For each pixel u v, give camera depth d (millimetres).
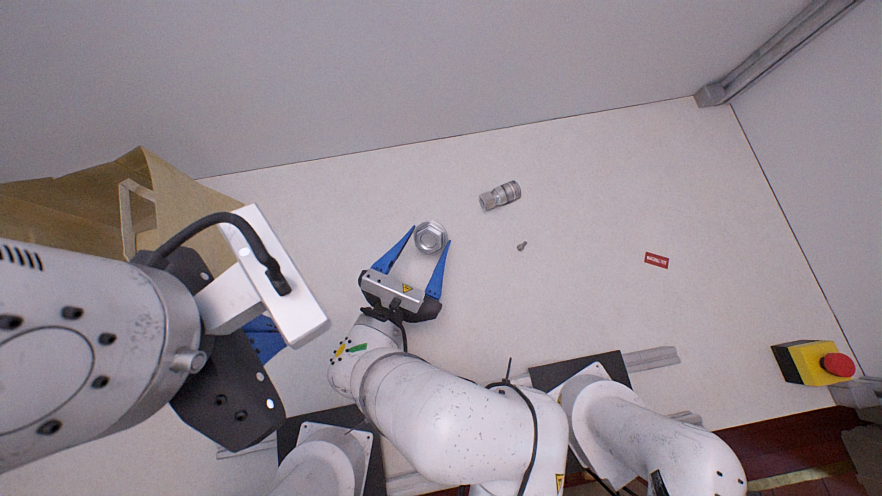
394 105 615
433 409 242
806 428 1259
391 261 554
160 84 479
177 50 434
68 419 104
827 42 588
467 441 233
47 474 582
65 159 592
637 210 707
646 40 578
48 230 505
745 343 636
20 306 89
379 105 607
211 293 180
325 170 732
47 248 112
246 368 200
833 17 563
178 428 600
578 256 681
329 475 460
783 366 616
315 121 617
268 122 596
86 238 568
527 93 655
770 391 615
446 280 668
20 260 94
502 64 567
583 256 681
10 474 582
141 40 413
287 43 453
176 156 640
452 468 231
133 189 416
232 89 511
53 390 97
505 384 307
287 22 425
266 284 179
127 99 494
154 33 408
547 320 648
